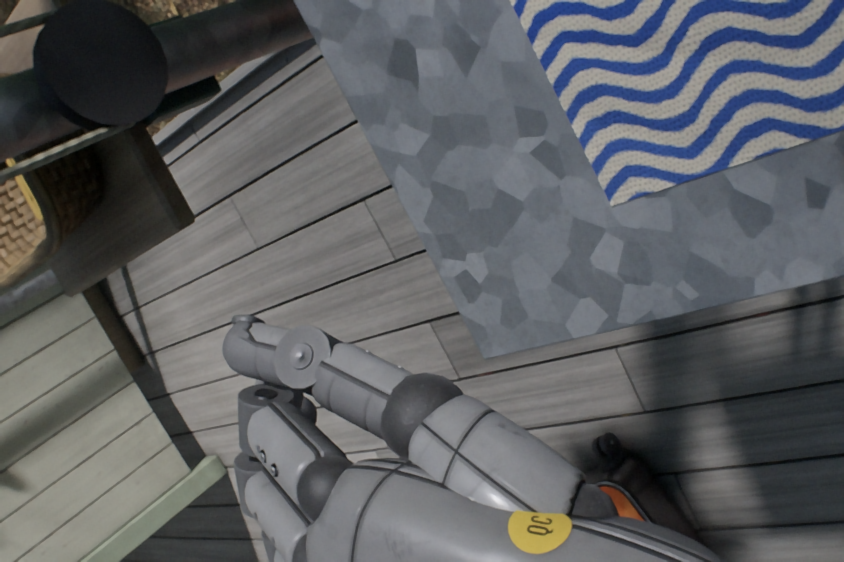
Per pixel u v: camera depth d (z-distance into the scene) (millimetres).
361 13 422
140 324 2539
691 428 1539
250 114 1809
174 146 2018
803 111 321
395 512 180
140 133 517
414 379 201
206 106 1836
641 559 162
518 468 180
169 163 2065
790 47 312
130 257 577
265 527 221
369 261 1815
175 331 2432
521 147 408
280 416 218
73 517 2305
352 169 1714
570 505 177
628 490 1558
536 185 414
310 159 1769
